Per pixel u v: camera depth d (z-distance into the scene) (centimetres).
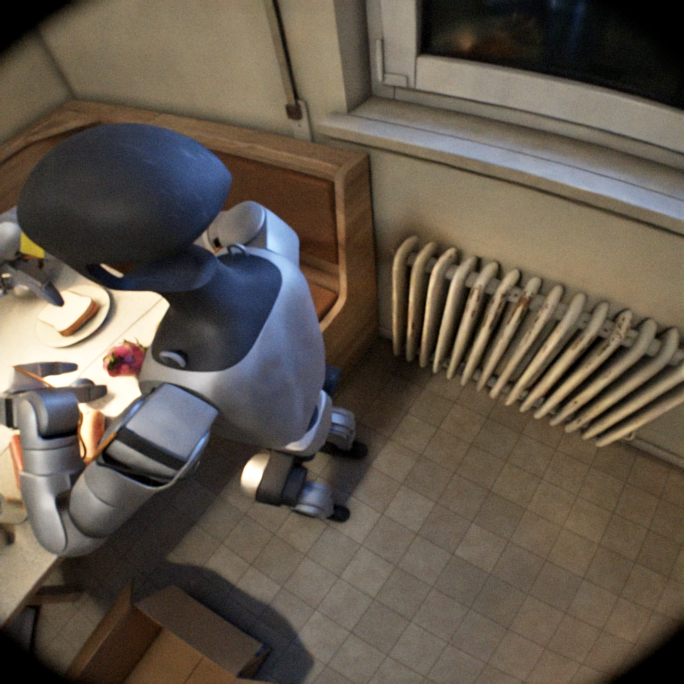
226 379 35.3
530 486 127.7
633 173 64.9
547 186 67.3
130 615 93.1
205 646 87.4
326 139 93.5
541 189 74.6
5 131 121.5
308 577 120.1
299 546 125.5
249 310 36.5
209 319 34.7
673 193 61.4
